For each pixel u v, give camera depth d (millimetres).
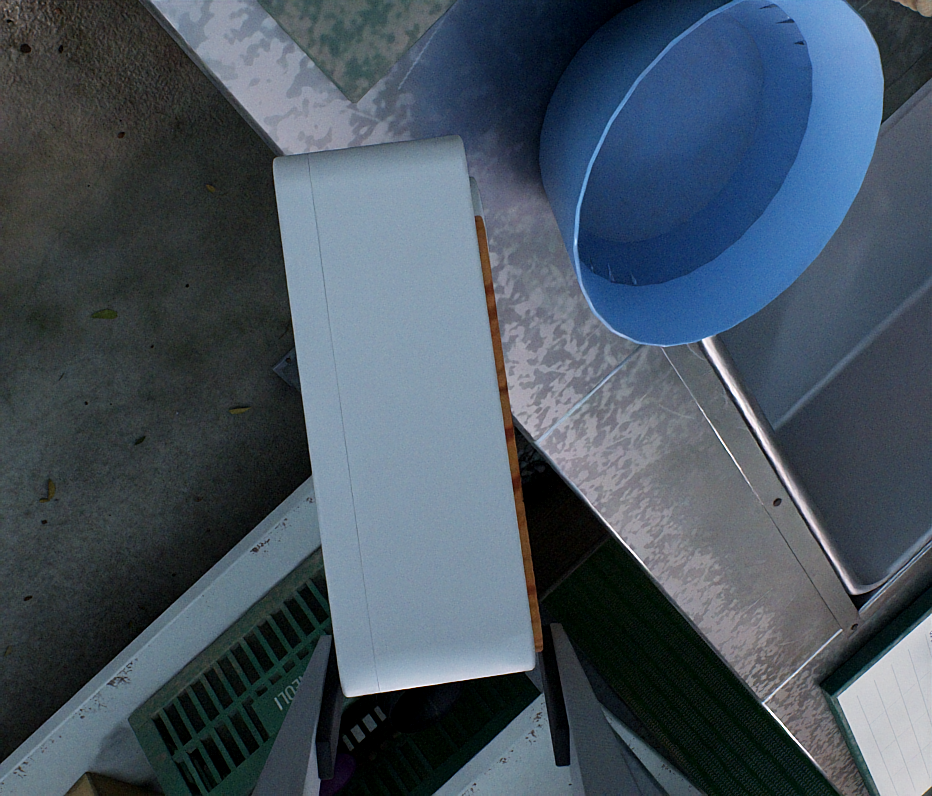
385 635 189
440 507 191
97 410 1577
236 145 1477
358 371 192
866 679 942
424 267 193
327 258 192
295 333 192
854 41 500
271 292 1618
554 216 511
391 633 189
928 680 1007
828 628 893
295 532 1577
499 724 1708
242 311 1610
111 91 1363
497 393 193
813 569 831
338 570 190
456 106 484
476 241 194
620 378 623
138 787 1677
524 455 2059
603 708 1342
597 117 457
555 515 2078
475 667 191
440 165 194
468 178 195
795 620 860
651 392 642
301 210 193
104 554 1709
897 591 916
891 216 922
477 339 193
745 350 917
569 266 563
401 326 192
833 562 847
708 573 767
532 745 1297
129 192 1439
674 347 630
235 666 1567
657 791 1196
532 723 1281
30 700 1783
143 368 1579
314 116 455
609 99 454
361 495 190
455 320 193
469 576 190
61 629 1741
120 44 1339
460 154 195
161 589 1798
